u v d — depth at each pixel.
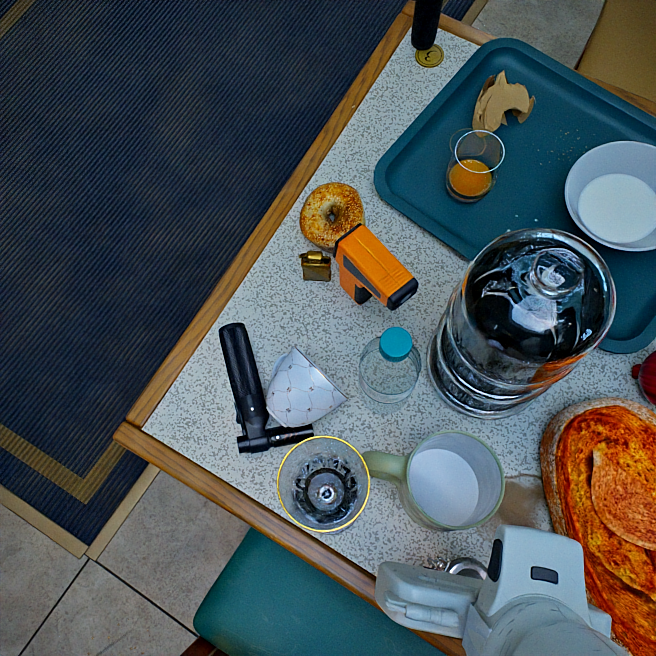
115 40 1.928
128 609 1.459
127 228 1.745
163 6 1.959
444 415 0.810
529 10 1.907
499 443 0.797
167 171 1.793
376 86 0.961
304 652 0.977
